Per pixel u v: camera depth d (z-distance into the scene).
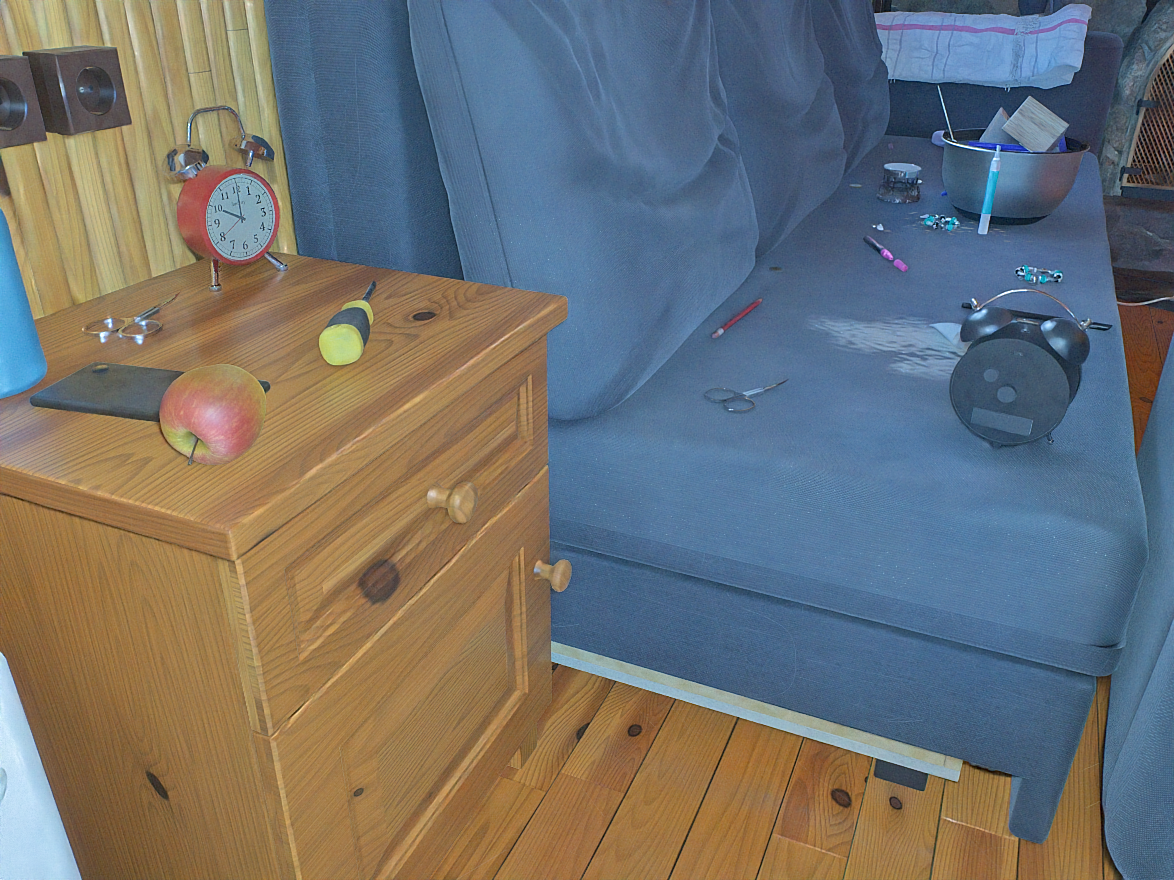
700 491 1.005
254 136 0.928
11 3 0.805
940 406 1.101
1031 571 0.897
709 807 1.115
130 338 0.812
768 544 0.999
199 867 0.769
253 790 0.689
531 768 1.164
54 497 0.608
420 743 0.859
